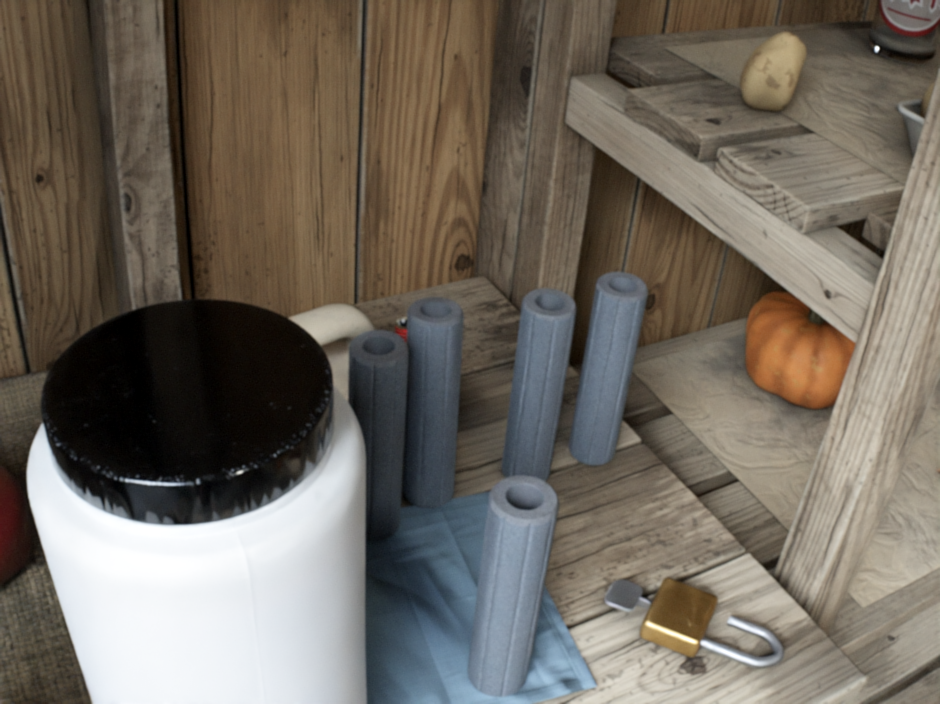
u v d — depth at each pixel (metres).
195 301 0.378
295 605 0.338
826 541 0.608
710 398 0.941
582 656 0.553
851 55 0.812
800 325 0.914
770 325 0.922
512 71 0.820
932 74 0.798
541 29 0.773
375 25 0.776
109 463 0.306
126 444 0.313
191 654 0.331
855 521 0.594
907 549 0.794
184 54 0.715
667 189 0.685
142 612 0.319
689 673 0.547
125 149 0.666
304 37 0.753
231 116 0.760
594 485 0.668
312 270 0.871
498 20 0.821
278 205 0.821
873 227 0.576
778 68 0.656
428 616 0.567
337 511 0.338
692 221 1.064
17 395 0.686
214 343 0.358
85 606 0.331
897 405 0.542
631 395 0.939
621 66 0.756
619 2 0.871
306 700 0.371
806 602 0.635
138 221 0.699
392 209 0.877
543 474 0.658
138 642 0.330
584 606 0.583
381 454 0.571
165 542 0.312
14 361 0.777
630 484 0.671
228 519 0.316
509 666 0.508
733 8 0.936
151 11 0.625
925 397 0.554
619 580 0.589
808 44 0.822
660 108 0.672
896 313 0.525
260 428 0.324
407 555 0.603
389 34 0.786
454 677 0.534
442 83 0.833
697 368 0.978
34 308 0.762
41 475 0.332
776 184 0.592
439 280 0.944
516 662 0.508
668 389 0.948
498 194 0.884
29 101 0.677
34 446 0.346
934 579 0.768
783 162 0.619
